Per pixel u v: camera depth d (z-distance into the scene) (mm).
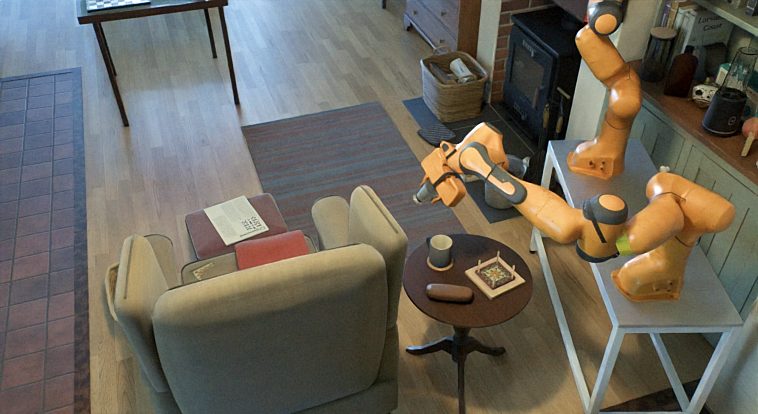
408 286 2359
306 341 1878
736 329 2138
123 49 4983
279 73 4698
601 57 2416
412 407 2639
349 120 4219
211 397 1950
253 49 4976
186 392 1936
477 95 4113
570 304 3038
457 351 2623
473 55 4463
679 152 2776
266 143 4034
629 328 2132
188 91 4519
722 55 2901
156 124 4212
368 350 2068
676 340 2881
